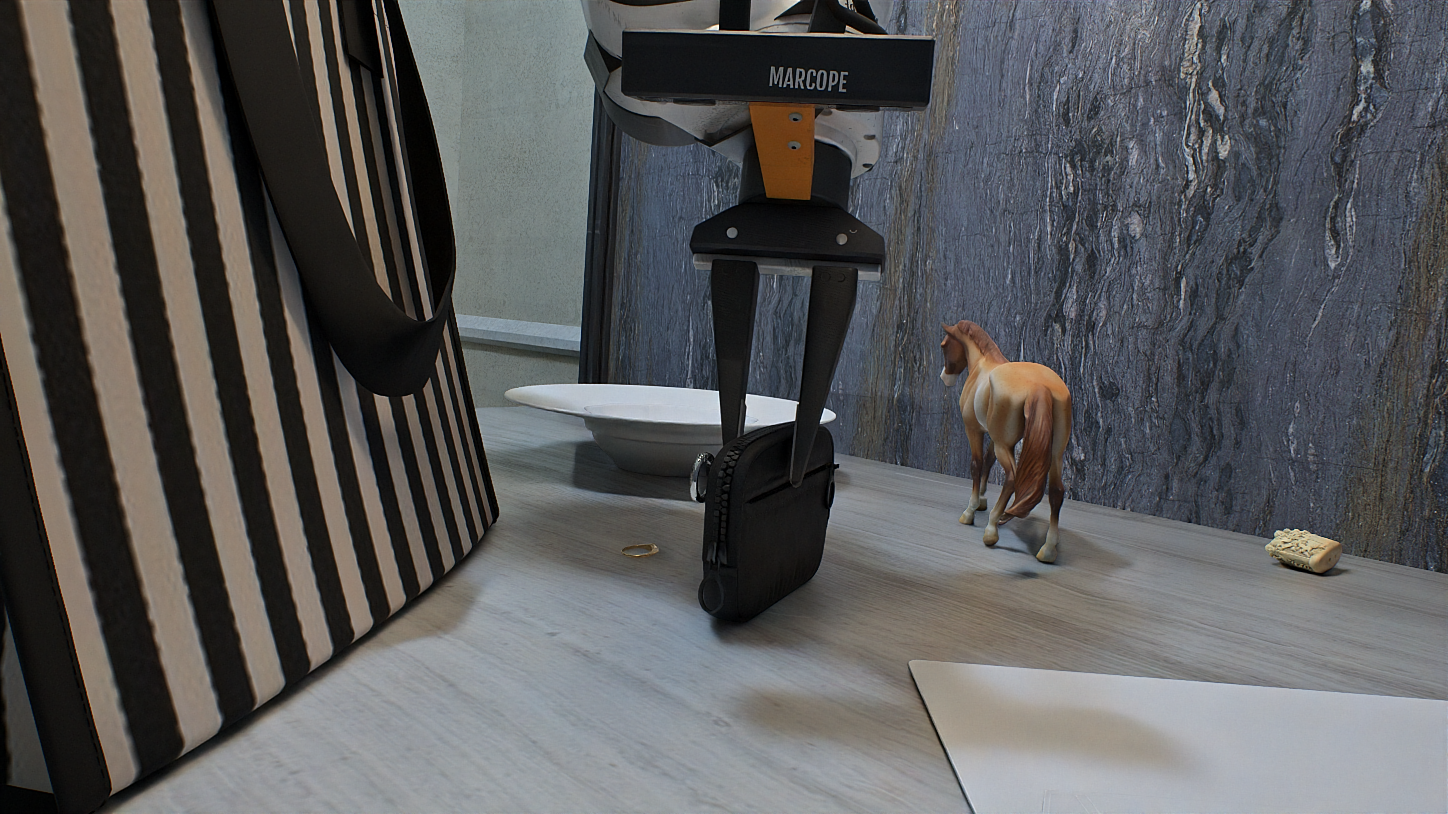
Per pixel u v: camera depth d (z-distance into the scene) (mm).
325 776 286
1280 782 314
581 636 420
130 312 292
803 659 412
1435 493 671
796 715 354
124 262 292
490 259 1949
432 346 458
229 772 284
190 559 299
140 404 290
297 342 376
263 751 298
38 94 270
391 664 374
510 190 1895
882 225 994
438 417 516
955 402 938
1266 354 744
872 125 487
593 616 448
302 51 413
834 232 482
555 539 584
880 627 462
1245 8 749
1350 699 399
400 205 518
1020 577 575
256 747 301
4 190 257
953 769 320
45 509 255
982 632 466
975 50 914
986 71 906
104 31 295
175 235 314
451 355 572
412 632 410
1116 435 827
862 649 430
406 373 437
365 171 471
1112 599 541
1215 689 399
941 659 424
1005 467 631
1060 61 855
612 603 469
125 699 267
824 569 560
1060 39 855
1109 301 829
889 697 377
